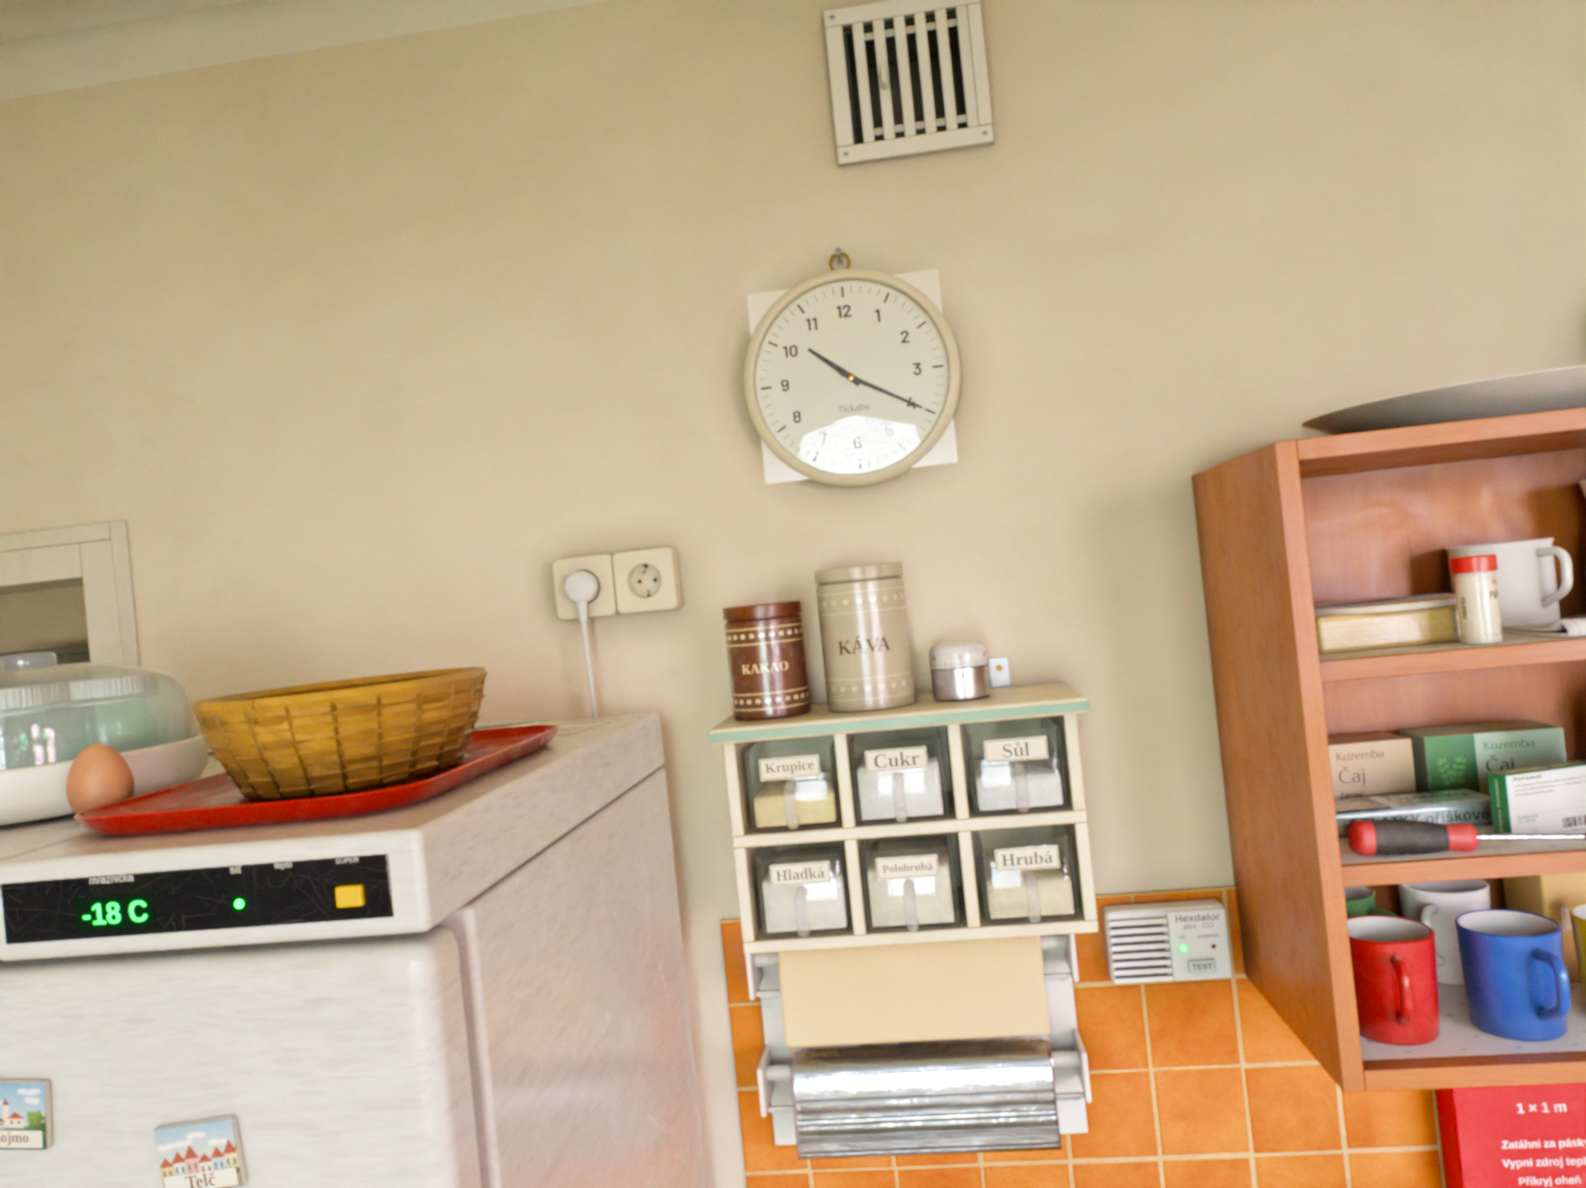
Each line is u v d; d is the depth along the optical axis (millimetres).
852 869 1114
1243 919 1204
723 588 1295
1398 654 952
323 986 636
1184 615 1233
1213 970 1185
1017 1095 1175
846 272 1244
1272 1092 1217
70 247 1393
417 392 1339
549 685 1320
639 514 1307
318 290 1354
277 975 640
